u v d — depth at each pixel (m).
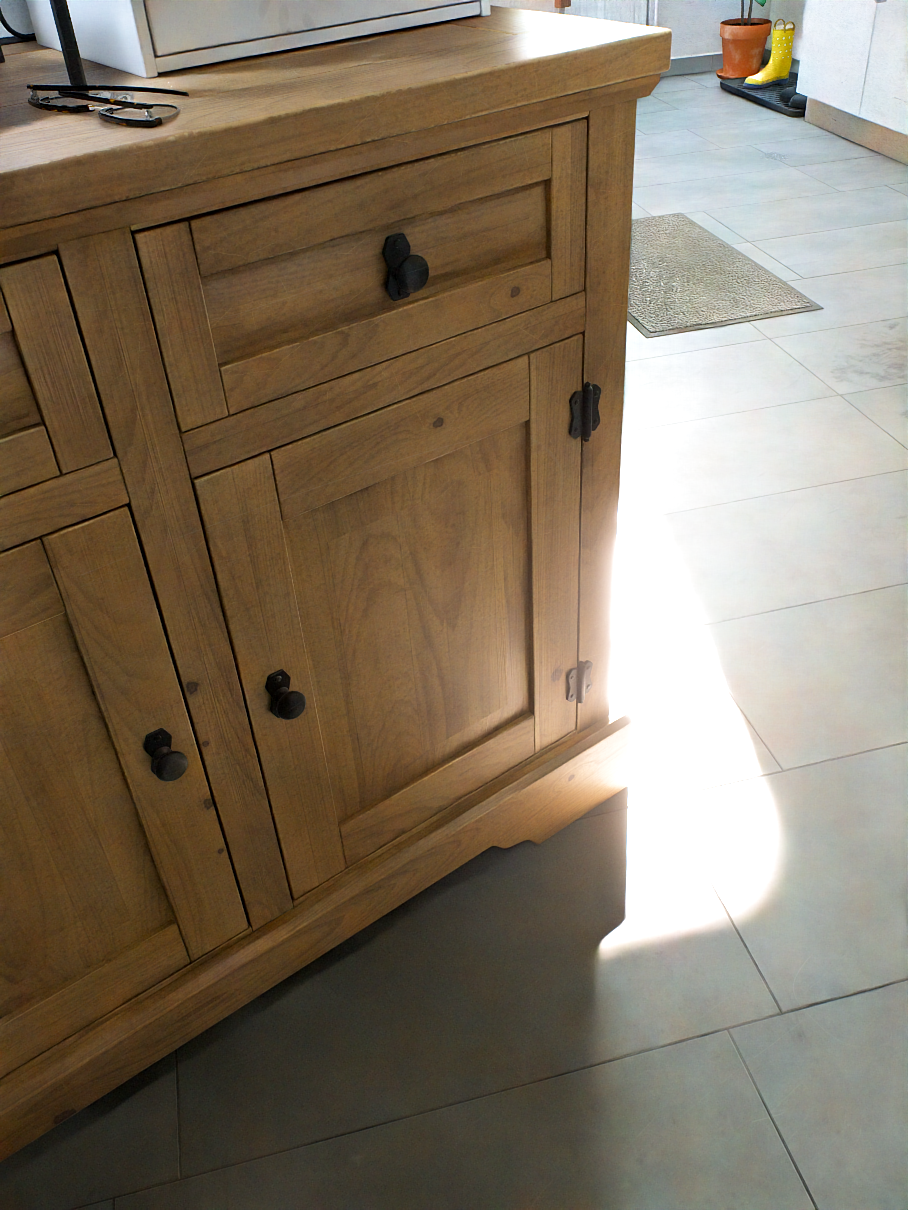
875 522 1.746
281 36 0.808
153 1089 1.029
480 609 1.012
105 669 0.780
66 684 0.771
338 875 1.068
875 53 3.316
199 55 0.778
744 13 4.532
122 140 0.614
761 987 1.080
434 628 0.984
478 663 1.049
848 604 1.576
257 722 0.899
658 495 1.850
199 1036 1.071
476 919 1.166
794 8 4.373
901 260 2.687
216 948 1.006
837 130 3.672
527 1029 1.057
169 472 0.736
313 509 0.838
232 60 0.806
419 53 0.787
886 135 3.418
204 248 0.676
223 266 0.690
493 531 0.972
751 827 1.247
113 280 0.650
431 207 0.767
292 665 0.893
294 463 0.798
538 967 1.113
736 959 1.108
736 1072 1.010
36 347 0.641
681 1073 1.012
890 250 2.749
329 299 0.752
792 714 1.396
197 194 0.647
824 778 1.303
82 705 0.789
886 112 3.319
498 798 1.153
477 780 1.140
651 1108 0.987
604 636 1.160
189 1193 0.948
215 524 0.779
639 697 1.438
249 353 0.739
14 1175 0.970
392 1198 0.936
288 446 0.788
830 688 1.432
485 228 0.806
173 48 0.763
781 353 2.286
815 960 1.102
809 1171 0.935
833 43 3.518
